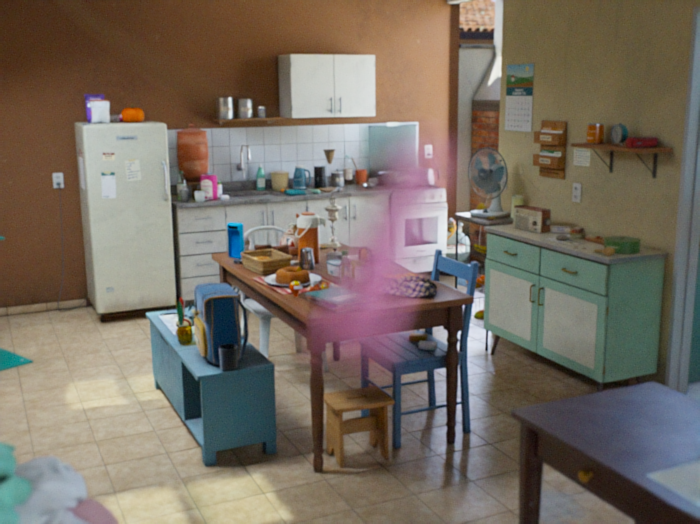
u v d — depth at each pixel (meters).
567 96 5.112
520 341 5.116
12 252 6.497
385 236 0.268
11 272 6.522
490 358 5.423
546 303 4.840
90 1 6.388
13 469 1.880
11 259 6.504
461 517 3.434
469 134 8.026
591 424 2.425
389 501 3.571
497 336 5.435
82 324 6.299
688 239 0.184
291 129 7.253
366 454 4.030
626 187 4.725
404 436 4.231
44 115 6.405
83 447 4.140
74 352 5.631
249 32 6.946
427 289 3.912
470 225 8.201
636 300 4.464
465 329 4.131
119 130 6.053
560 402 2.595
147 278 6.347
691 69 4.219
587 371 4.566
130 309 6.341
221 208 6.551
